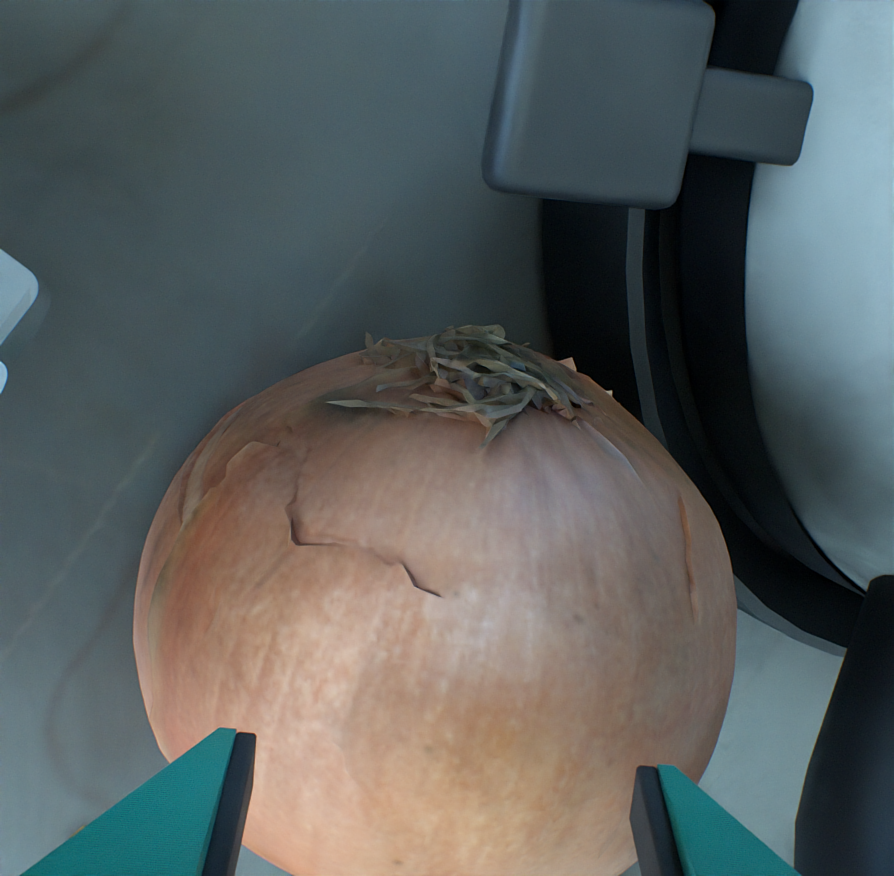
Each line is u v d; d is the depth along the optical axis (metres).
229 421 0.200
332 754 0.175
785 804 0.325
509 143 0.190
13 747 0.225
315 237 0.226
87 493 0.219
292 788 0.178
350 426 0.185
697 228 0.234
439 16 0.227
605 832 0.184
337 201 0.227
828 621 0.282
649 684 0.181
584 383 0.208
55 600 0.221
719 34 0.228
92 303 0.211
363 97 0.224
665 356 0.246
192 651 0.182
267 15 0.213
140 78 0.206
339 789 0.176
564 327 0.248
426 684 0.172
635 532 0.184
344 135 0.224
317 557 0.176
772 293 0.225
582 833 0.182
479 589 0.174
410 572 0.174
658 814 0.150
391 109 0.227
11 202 0.201
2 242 0.202
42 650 0.223
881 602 0.241
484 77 0.234
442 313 0.242
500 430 0.184
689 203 0.234
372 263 0.233
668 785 0.154
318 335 0.232
